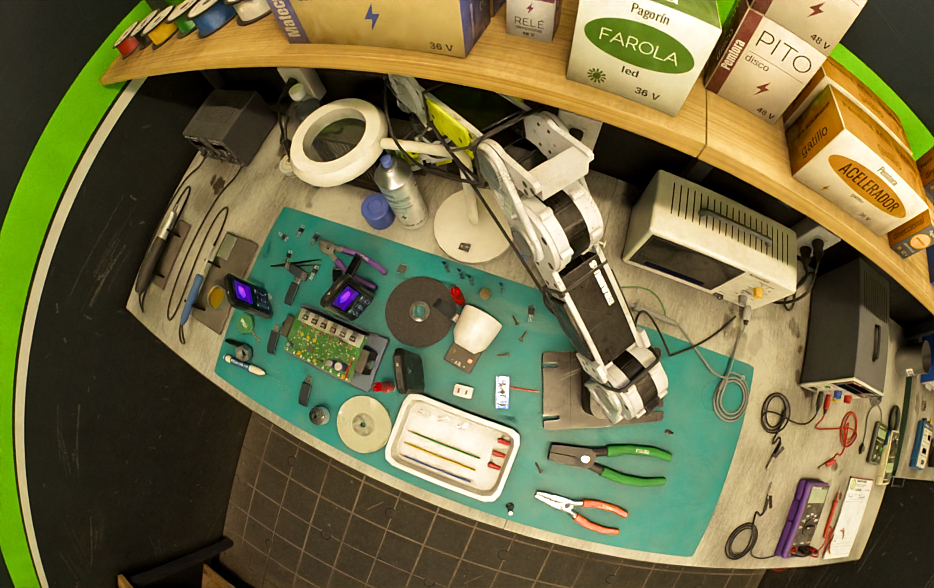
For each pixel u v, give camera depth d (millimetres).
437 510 1290
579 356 435
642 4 157
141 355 760
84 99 362
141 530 712
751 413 540
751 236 476
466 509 533
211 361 617
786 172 218
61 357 456
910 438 416
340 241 666
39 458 330
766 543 459
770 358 564
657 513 507
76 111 354
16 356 298
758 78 200
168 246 690
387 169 507
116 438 656
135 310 660
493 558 1222
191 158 776
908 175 135
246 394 596
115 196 562
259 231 687
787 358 560
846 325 444
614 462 539
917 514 367
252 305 566
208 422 1124
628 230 628
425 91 367
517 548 1230
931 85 123
